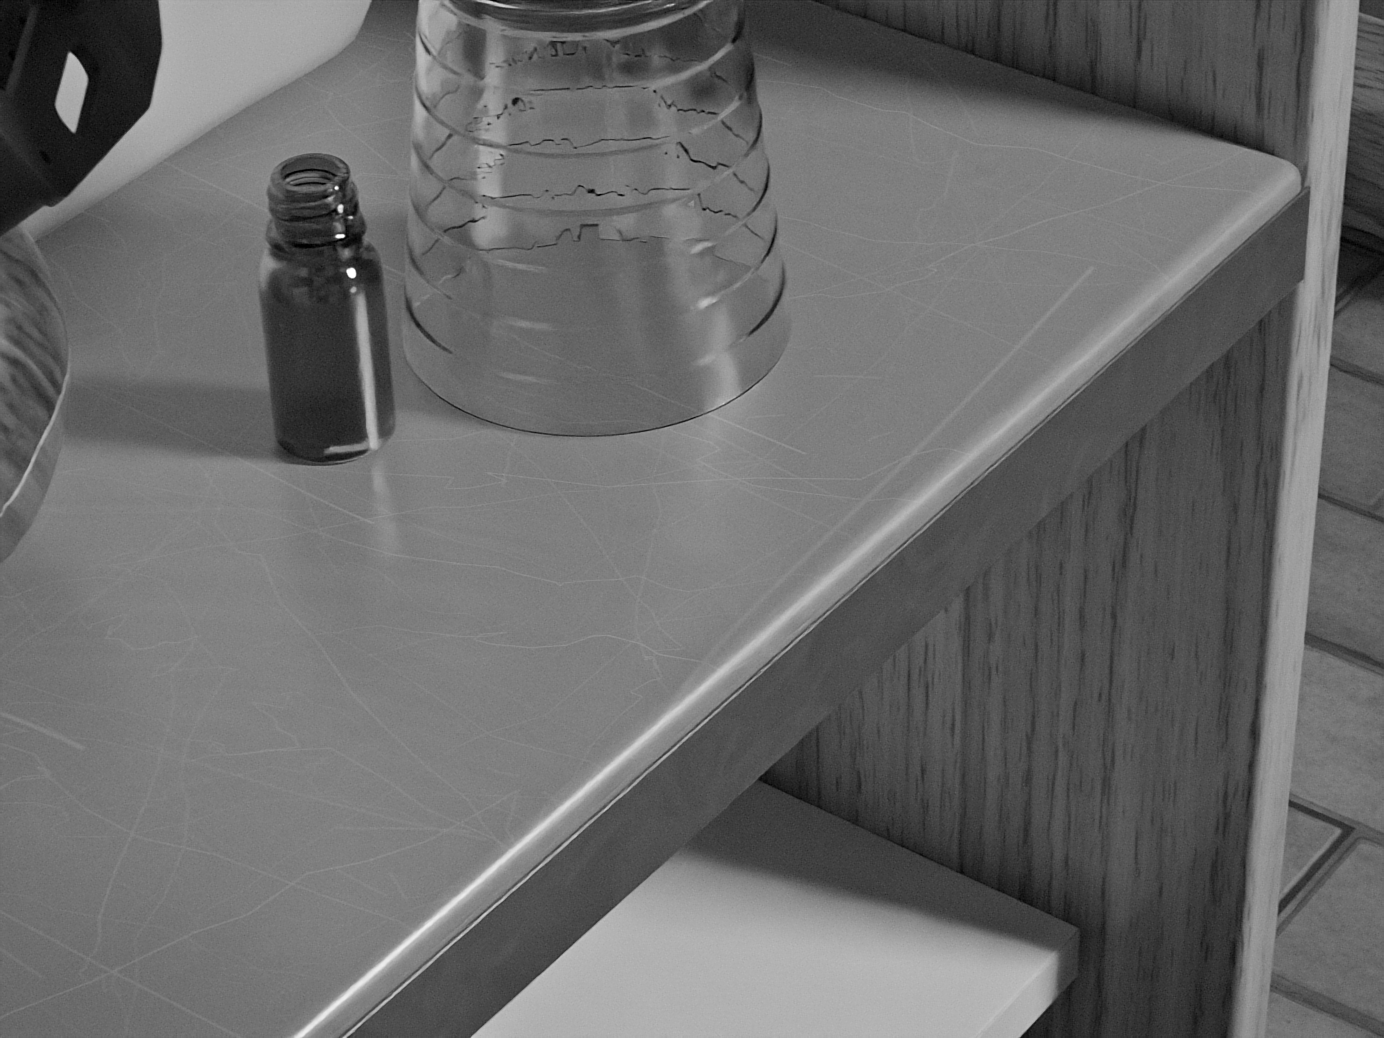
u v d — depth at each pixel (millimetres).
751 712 692
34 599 704
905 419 744
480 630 692
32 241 694
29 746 668
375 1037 622
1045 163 822
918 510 724
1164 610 920
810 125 838
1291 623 909
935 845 1020
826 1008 977
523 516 721
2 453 669
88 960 622
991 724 981
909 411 746
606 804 661
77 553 715
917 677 990
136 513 725
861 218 805
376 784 657
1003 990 981
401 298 785
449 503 725
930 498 726
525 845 646
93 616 699
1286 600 900
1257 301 820
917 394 751
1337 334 1869
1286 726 931
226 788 658
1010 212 806
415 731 669
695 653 685
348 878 638
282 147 837
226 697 678
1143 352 779
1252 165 819
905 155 826
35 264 687
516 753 663
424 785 657
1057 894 999
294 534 718
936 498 728
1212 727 930
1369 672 1650
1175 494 899
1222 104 830
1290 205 817
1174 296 786
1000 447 742
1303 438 873
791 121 840
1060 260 790
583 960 995
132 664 687
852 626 713
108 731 671
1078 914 997
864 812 1032
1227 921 962
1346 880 1539
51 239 808
